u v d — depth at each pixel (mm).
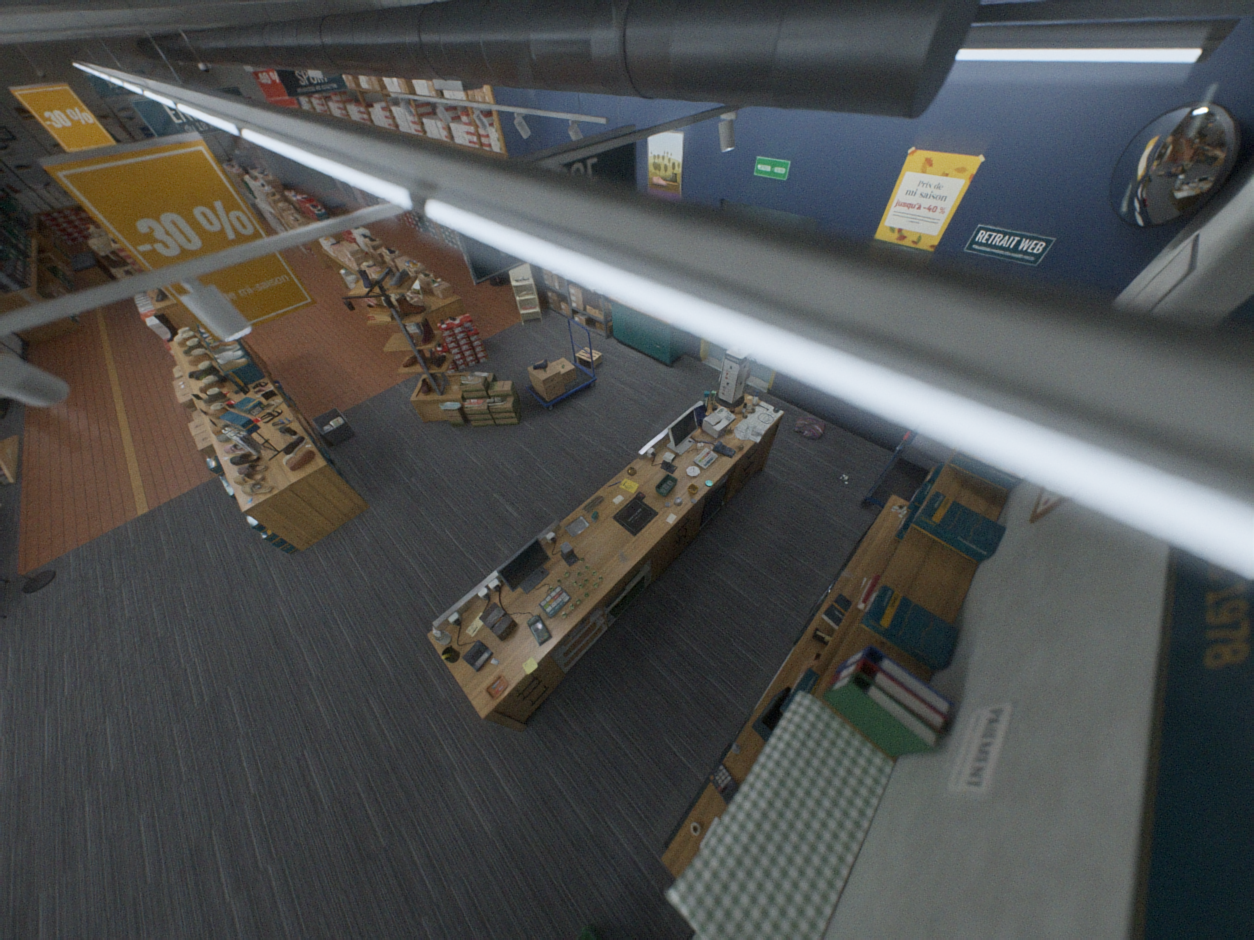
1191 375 236
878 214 3435
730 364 3668
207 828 2757
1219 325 250
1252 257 1486
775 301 395
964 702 1337
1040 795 862
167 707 3271
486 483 4666
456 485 4669
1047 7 1593
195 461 5160
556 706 3133
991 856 875
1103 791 749
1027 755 961
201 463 5131
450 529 4271
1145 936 566
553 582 2853
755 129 3710
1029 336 276
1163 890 580
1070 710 932
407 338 4468
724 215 420
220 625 3704
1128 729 781
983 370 310
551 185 525
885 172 3240
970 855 926
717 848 1367
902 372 333
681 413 5286
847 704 1502
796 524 4095
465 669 2502
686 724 3012
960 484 2282
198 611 3806
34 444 5547
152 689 3368
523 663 2508
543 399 5371
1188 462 246
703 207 440
